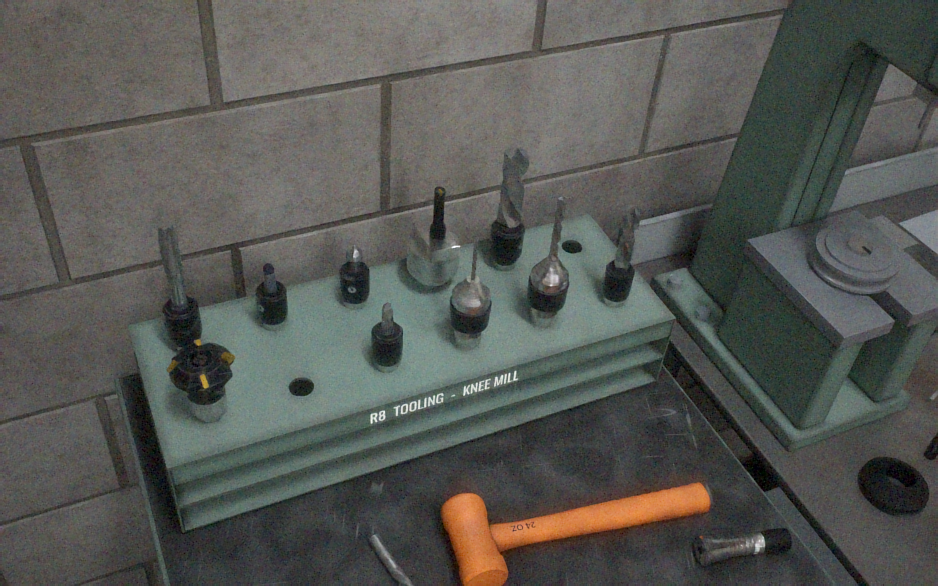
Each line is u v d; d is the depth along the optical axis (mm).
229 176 1144
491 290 1162
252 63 1061
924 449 1230
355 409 1012
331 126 1159
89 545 1470
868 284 1132
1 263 1090
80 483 1374
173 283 992
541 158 1344
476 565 964
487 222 1381
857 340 1098
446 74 1183
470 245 1222
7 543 1391
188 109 1069
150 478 1069
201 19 1008
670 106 1386
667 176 1484
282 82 1092
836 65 1059
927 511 1159
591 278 1191
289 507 1053
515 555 1029
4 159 1012
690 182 1517
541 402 1181
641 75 1322
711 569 1033
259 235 1221
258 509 1049
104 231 1120
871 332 1100
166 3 978
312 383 1038
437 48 1151
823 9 1054
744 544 1031
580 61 1260
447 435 1133
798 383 1181
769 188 1206
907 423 1261
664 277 1403
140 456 1089
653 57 1310
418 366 1063
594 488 1101
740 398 1273
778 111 1158
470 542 985
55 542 1433
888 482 1151
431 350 1082
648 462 1133
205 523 1023
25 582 1463
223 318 1096
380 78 1149
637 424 1175
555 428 1161
